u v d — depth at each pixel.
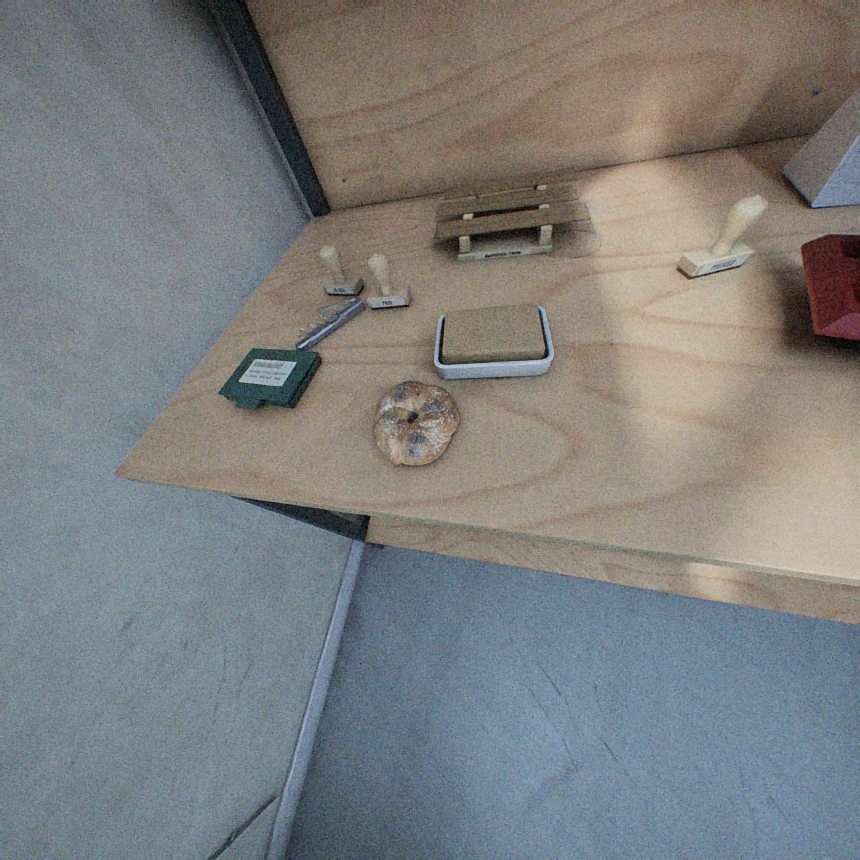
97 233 0.341
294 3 0.415
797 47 0.379
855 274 0.215
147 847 0.422
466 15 0.400
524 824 0.673
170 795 0.451
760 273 0.307
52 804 0.325
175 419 0.359
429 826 0.698
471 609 0.920
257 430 0.322
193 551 0.469
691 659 0.767
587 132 0.480
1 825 0.291
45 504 0.310
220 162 0.484
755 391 0.238
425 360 0.331
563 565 0.773
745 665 0.743
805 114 0.426
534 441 0.251
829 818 0.603
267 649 0.639
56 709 0.325
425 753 0.766
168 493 0.428
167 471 0.314
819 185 0.339
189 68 0.431
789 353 0.250
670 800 0.653
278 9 0.422
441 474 0.250
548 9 0.385
